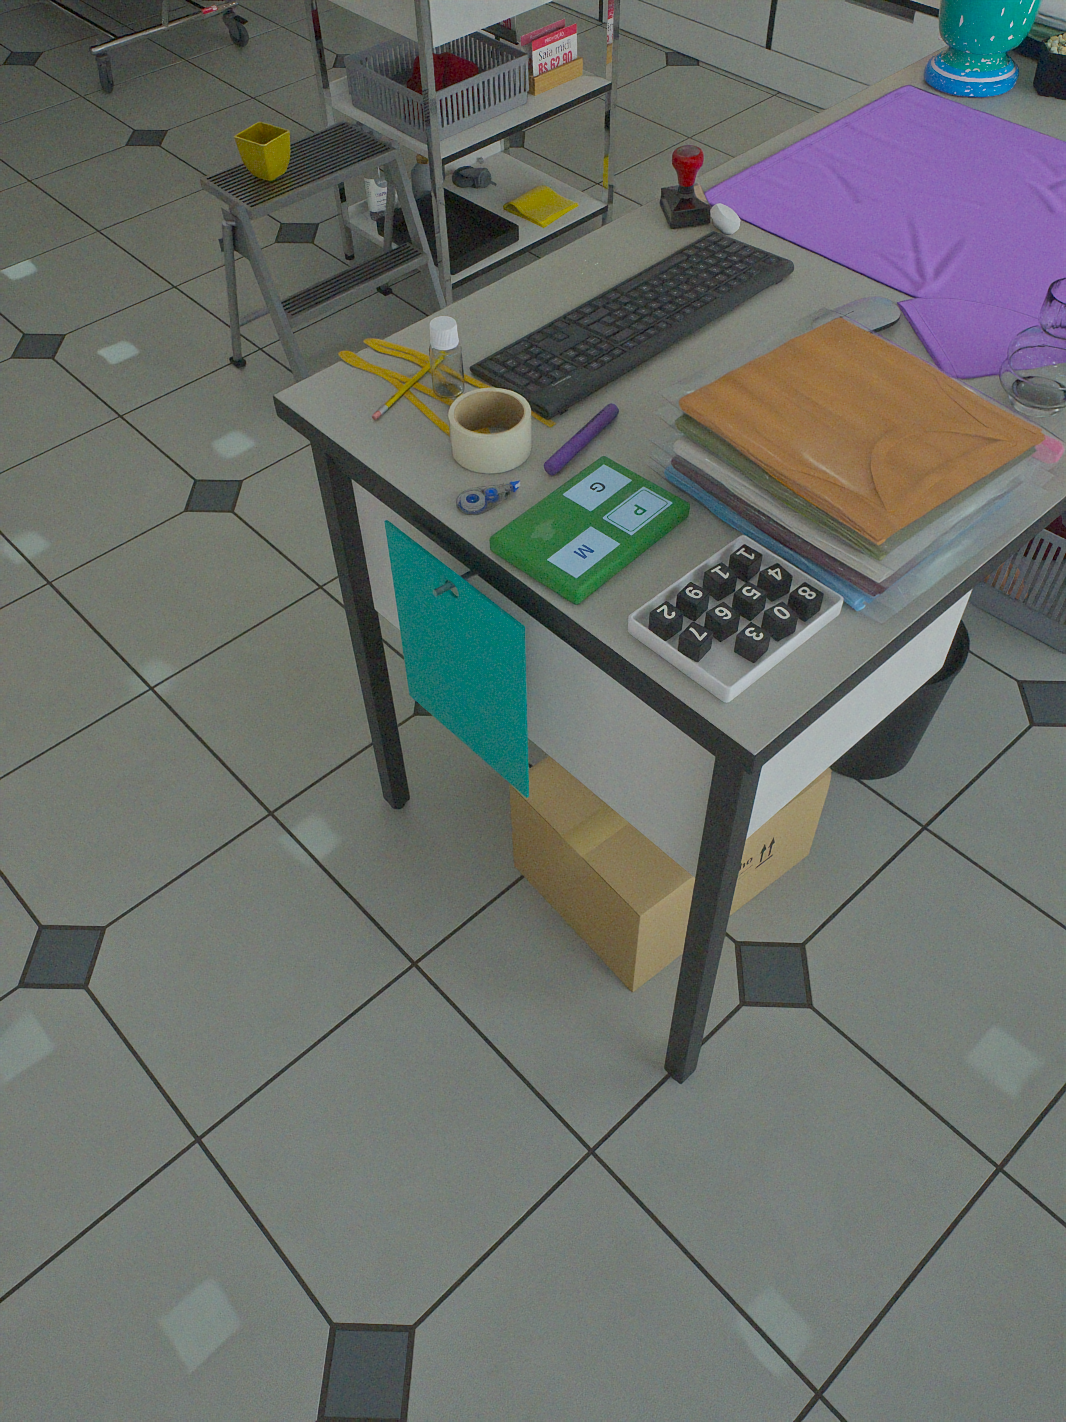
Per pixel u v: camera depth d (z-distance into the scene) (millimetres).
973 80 1829
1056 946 1848
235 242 2593
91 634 2330
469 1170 1647
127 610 2371
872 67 3517
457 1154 1661
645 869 1673
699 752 1209
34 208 3424
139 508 2572
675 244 1595
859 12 3458
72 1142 1687
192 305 3087
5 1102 1727
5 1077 1751
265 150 2507
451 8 2504
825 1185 1624
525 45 2861
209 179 2597
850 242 1577
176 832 2023
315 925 1900
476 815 2030
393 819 2029
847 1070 1727
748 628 1098
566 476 1289
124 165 3584
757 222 1622
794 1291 1541
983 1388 1469
